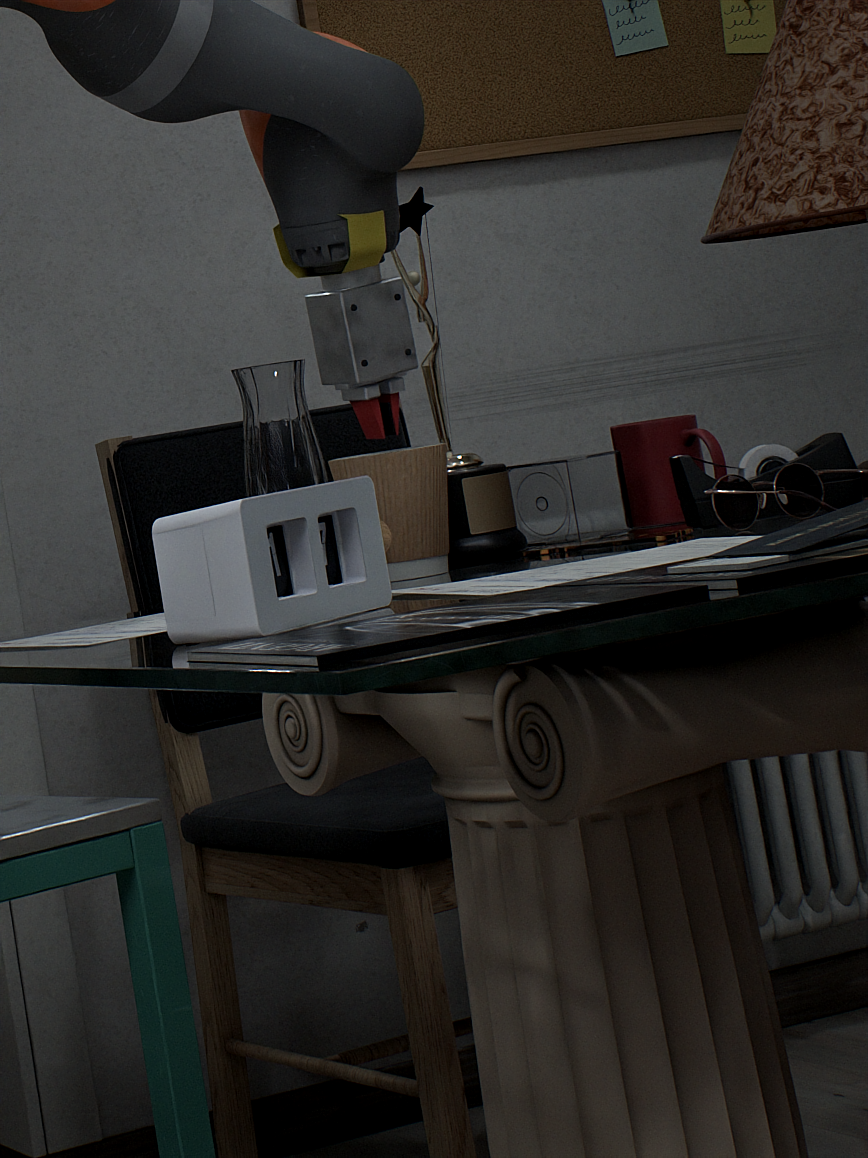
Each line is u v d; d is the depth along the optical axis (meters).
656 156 4.098
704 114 4.124
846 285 4.192
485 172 3.991
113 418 3.737
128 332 3.760
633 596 1.880
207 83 2.406
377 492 2.508
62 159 3.755
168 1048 2.107
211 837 3.353
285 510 2.138
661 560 2.278
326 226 2.494
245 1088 3.433
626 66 4.085
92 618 3.692
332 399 3.859
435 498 2.517
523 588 2.188
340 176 2.480
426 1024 3.017
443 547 2.524
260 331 3.832
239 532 2.095
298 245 2.517
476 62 3.994
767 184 2.794
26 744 3.621
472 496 2.638
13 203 3.721
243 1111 3.431
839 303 4.183
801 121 2.793
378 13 3.946
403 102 2.466
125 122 3.795
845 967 4.033
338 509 2.191
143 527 3.476
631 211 4.071
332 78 2.428
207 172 3.831
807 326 4.158
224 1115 3.427
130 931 2.129
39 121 3.749
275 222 3.860
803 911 3.918
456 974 3.823
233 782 3.737
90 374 3.733
